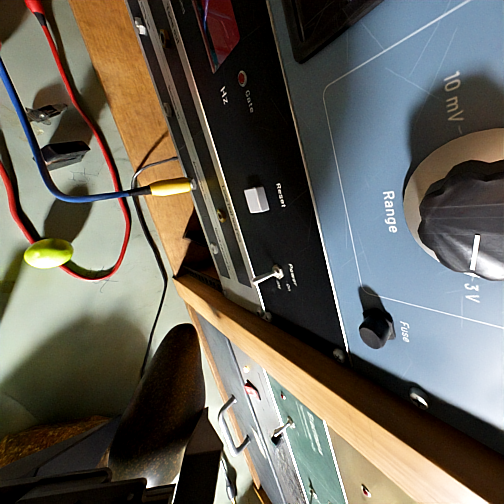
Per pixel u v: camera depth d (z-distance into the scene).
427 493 0.087
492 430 0.075
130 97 0.316
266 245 0.143
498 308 0.063
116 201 0.314
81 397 0.280
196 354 0.198
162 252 0.354
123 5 0.315
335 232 0.098
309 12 0.076
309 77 0.083
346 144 0.080
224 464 0.414
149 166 0.315
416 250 0.074
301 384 0.138
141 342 0.329
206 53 0.124
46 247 0.242
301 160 0.099
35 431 0.235
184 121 0.173
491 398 0.072
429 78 0.058
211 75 0.127
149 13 0.158
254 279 0.133
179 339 0.196
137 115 0.322
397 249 0.079
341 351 0.120
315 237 0.108
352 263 0.096
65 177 0.278
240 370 0.290
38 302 0.258
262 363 0.177
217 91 0.128
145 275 0.336
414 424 0.092
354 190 0.084
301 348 0.147
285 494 0.330
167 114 0.186
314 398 0.131
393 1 0.058
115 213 0.313
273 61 0.092
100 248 0.300
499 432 0.074
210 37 0.124
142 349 0.329
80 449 0.130
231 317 0.203
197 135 0.164
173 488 0.102
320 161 0.091
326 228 0.101
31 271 0.255
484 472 0.075
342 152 0.083
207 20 0.121
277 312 0.162
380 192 0.077
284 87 0.092
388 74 0.064
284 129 0.100
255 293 0.179
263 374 0.229
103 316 0.299
